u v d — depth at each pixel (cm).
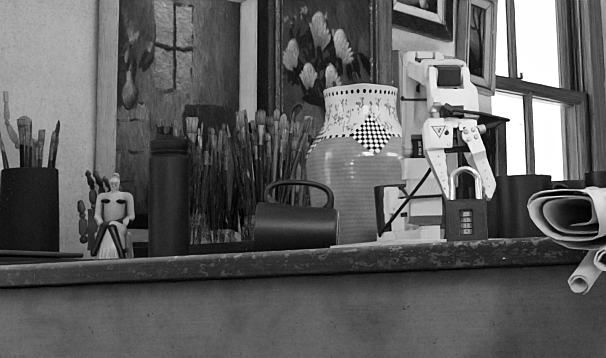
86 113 348.8
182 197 284.1
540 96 566.2
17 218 302.5
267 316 191.4
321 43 421.8
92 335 206.0
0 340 214.8
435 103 196.7
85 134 347.7
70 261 216.4
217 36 384.9
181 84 371.9
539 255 170.6
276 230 232.5
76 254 264.3
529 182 240.9
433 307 179.1
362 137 273.8
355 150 272.2
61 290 210.1
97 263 204.7
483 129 197.3
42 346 210.5
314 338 187.3
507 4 568.0
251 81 390.4
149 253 282.9
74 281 206.2
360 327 184.0
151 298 201.6
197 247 317.0
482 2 498.5
